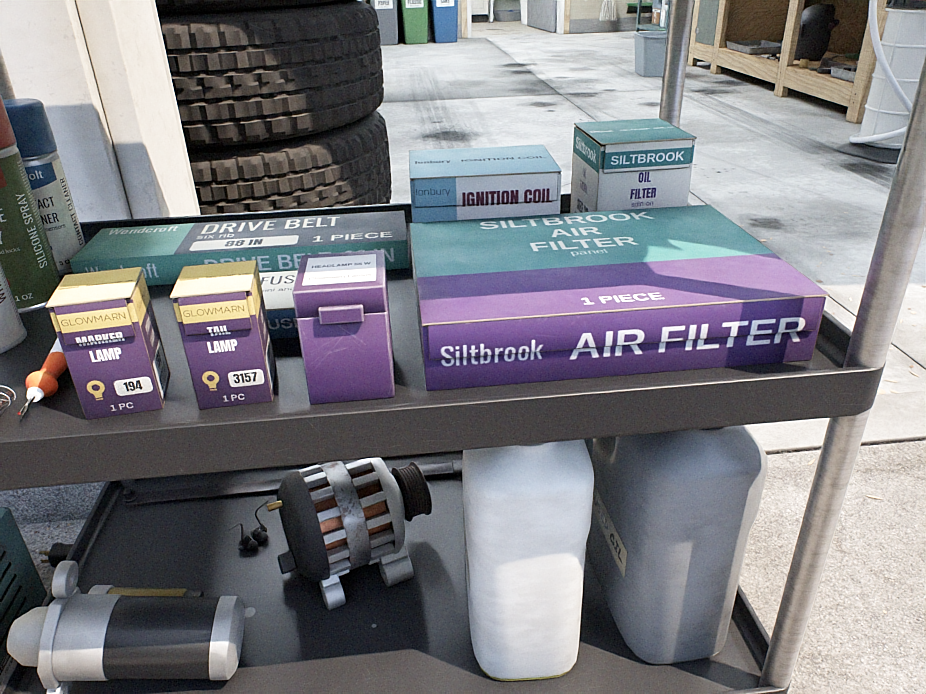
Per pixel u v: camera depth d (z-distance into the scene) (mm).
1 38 796
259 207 1395
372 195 1588
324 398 515
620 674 708
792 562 608
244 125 1314
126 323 478
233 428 463
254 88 1295
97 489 1124
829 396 504
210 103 1287
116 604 683
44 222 718
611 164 707
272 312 592
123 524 917
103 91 848
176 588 765
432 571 833
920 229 451
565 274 566
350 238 727
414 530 893
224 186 1360
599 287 543
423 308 519
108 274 503
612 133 731
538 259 595
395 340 599
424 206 704
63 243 736
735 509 622
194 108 1279
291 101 1339
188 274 499
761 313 523
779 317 527
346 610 787
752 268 566
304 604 796
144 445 462
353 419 470
